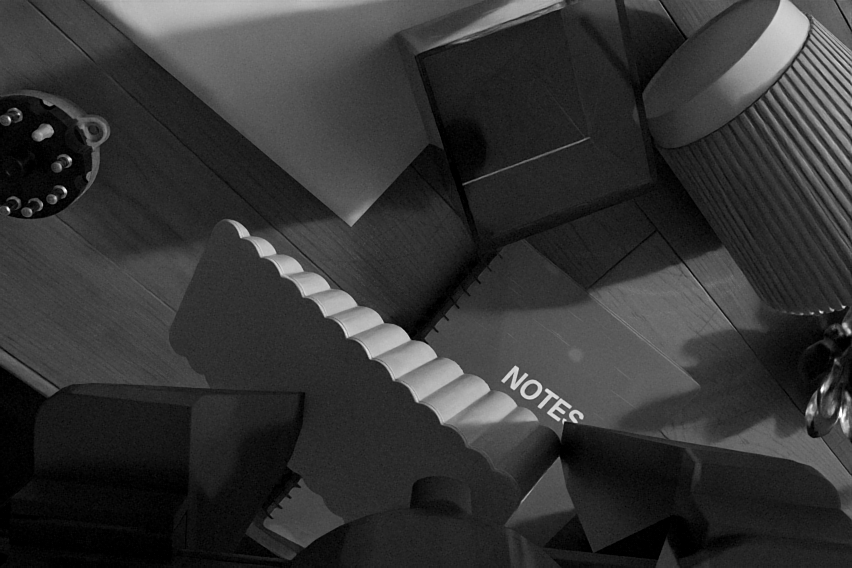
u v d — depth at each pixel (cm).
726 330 41.3
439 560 10.0
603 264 38.4
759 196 29.7
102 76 31.1
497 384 38.9
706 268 39.5
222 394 14.9
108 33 30.5
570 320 38.0
